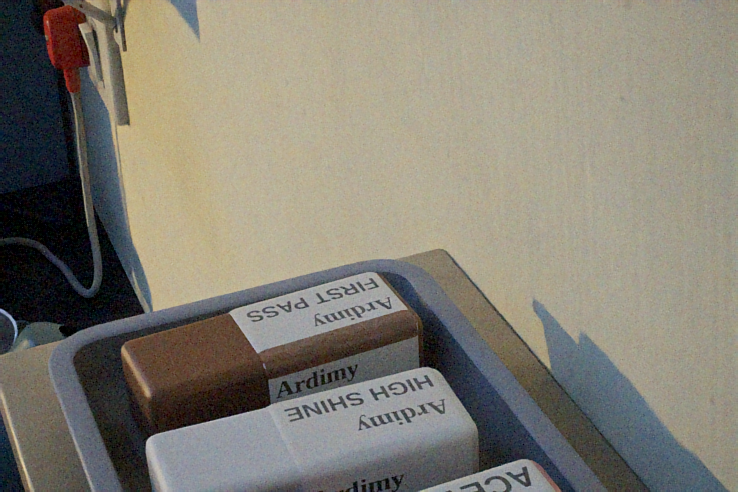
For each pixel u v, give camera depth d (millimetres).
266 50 656
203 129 817
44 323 500
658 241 358
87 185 1144
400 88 505
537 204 420
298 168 650
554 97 394
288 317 412
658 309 365
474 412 407
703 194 332
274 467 358
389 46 505
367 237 578
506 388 394
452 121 467
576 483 360
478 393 405
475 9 430
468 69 445
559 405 423
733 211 322
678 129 336
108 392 425
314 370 402
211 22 743
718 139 321
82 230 1296
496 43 421
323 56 579
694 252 342
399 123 514
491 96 433
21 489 472
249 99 704
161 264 1052
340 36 553
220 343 404
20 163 1353
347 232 602
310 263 667
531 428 380
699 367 352
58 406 432
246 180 747
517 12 403
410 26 482
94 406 417
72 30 1063
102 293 1208
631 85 353
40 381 443
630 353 386
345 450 362
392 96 514
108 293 1208
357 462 360
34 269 1244
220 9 719
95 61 1050
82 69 1212
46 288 1218
